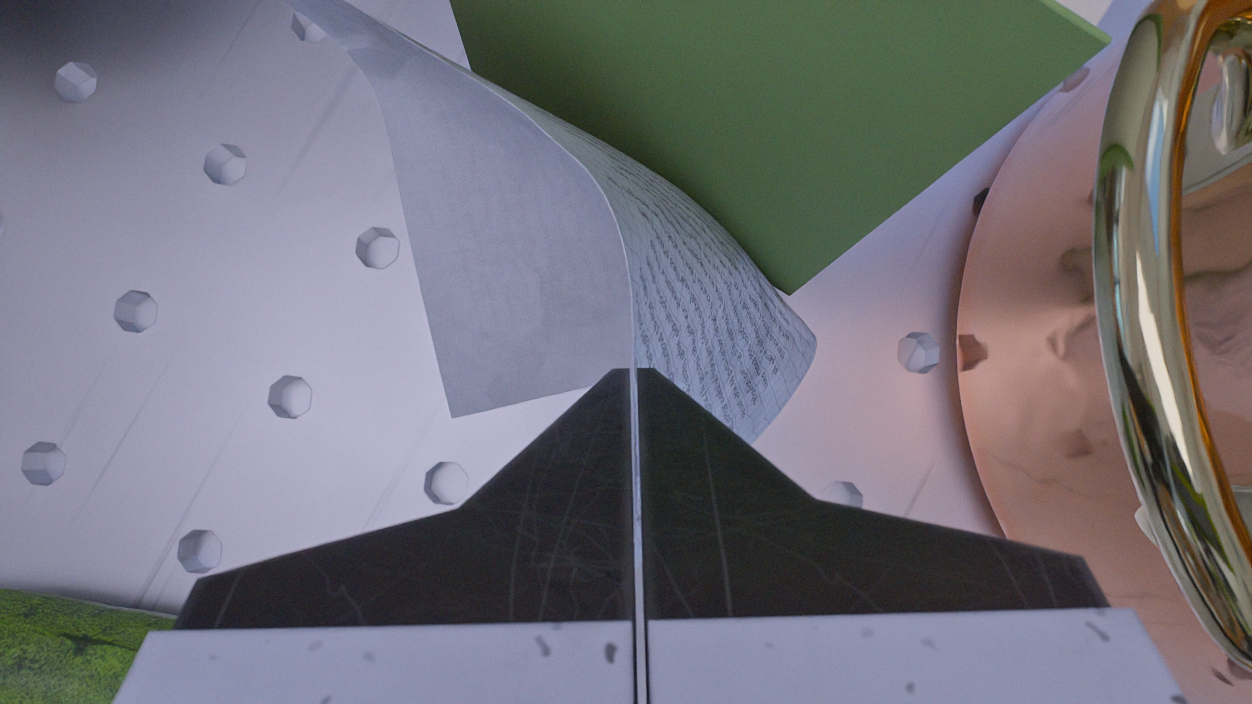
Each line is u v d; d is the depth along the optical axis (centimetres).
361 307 28.3
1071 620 7.3
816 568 8.2
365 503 27.8
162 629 24.5
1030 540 25.6
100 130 28.6
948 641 7.2
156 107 28.7
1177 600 19.9
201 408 27.9
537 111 18.1
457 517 9.2
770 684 6.9
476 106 27.3
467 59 29.2
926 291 29.0
